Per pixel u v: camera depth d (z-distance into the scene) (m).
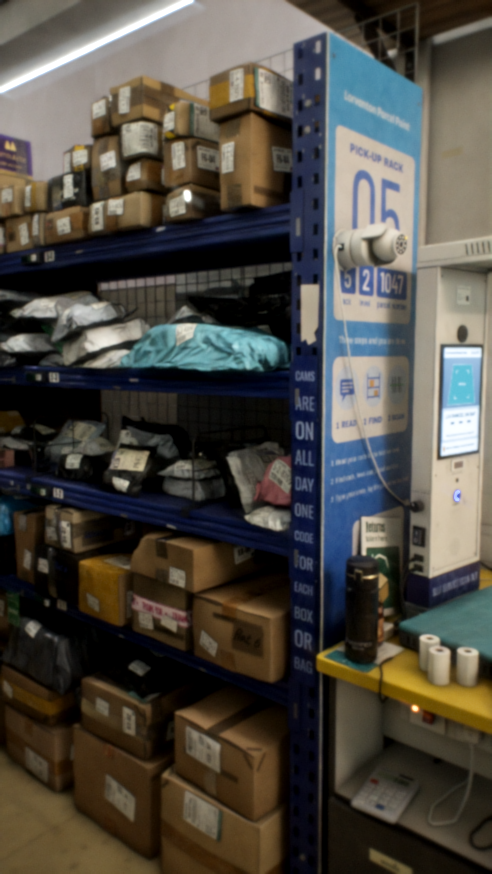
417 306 1.538
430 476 1.548
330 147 1.394
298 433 1.490
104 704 1.965
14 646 2.313
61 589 2.105
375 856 1.443
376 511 1.644
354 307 1.505
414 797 1.503
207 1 2.930
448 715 1.266
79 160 1.902
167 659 2.026
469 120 1.973
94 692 2.004
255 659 1.579
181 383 1.723
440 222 2.054
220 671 1.729
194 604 1.702
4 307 2.605
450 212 2.032
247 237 1.543
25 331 2.741
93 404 2.625
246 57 2.821
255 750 1.604
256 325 1.674
